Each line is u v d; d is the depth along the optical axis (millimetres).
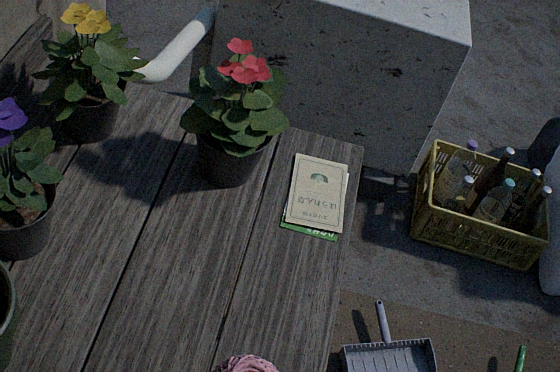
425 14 1599
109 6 2384
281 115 786
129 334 680
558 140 2069
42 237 698
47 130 687
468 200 1978
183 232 785
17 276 695
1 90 783
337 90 1739
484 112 2399
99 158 836
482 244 1848
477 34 2783
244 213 824
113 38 803
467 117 2354
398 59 1623
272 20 1609
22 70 830
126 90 933
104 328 678
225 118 746
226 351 691
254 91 767
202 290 736
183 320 705
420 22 1566
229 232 799
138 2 2434
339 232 827
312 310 748
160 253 758
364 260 1817
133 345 672
